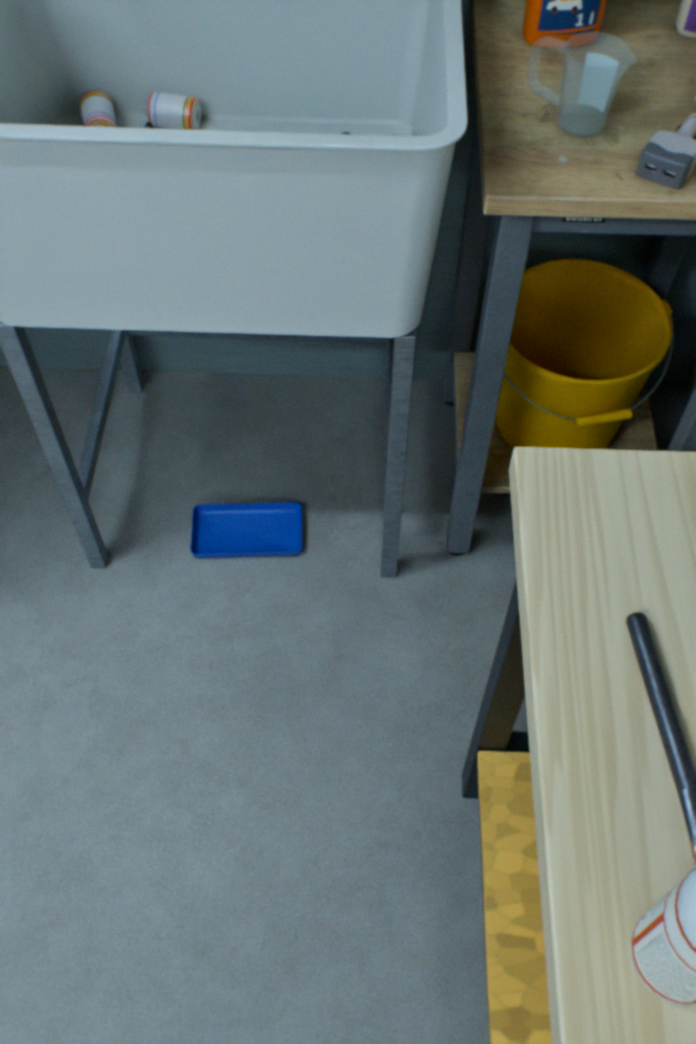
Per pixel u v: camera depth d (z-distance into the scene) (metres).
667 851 0.701
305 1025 1.353
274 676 1.648
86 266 1.168
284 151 1.017
